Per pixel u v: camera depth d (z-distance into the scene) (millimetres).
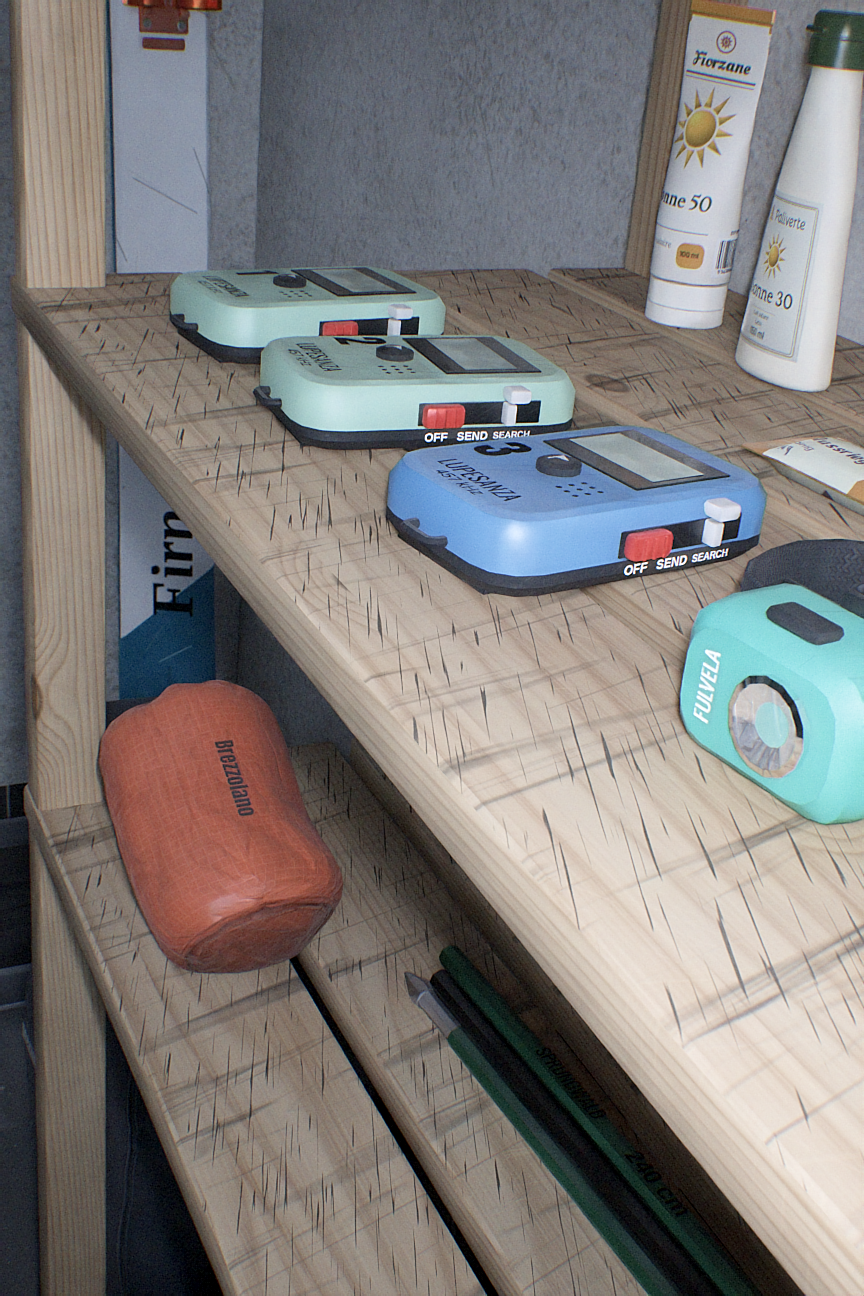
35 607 844
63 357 701
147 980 769
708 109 779
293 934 766
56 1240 1044
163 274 820
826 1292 259
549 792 373
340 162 1425
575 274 910
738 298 889
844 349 801
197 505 538
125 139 1453
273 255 1609
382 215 1354
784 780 368
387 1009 765
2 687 1749
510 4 1116
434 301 709
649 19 964
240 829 769
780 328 715
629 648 450
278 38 1531
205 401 628
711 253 794
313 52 1454
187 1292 1234
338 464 573
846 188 686
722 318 823
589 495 485
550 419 605
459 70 1197
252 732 819
